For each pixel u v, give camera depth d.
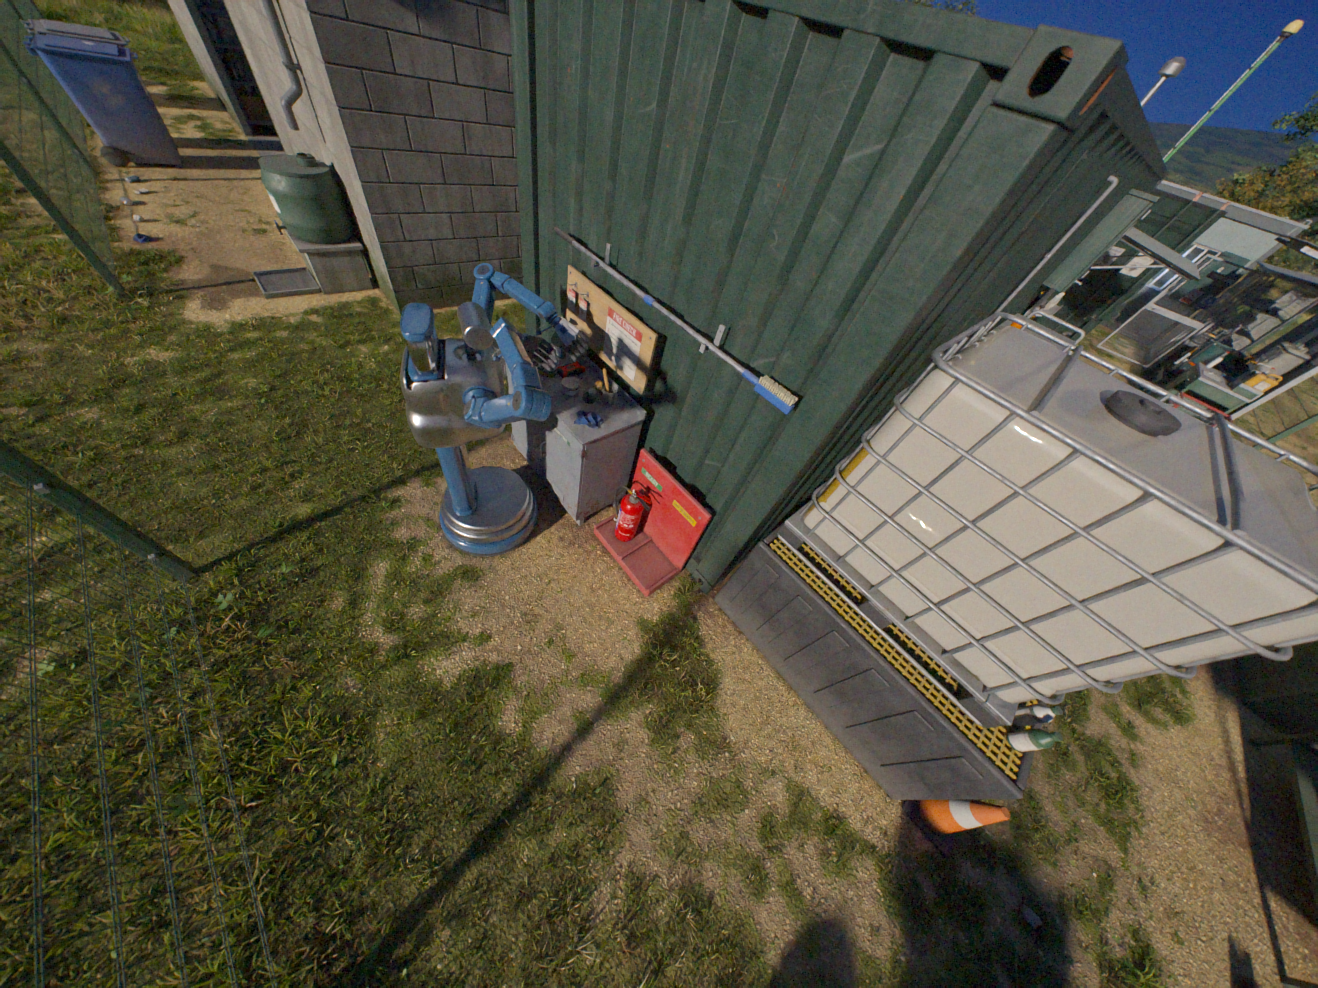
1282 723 2.933
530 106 2.027
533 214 2.400
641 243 1.876
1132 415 1.257
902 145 1.024
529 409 1.295
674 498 2.337
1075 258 2.999
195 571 2.091
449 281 4.060
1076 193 1.498
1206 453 1.275
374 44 2.705
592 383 2.422
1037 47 0.799
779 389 1.488
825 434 1.525
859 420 1.908
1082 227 2.377
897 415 1.463
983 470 1.312
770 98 1.205
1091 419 1.254
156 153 4.761
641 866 1.740
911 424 1.421
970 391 1.263
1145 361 8.471
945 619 1.591
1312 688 2.780
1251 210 7.790
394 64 2.829
